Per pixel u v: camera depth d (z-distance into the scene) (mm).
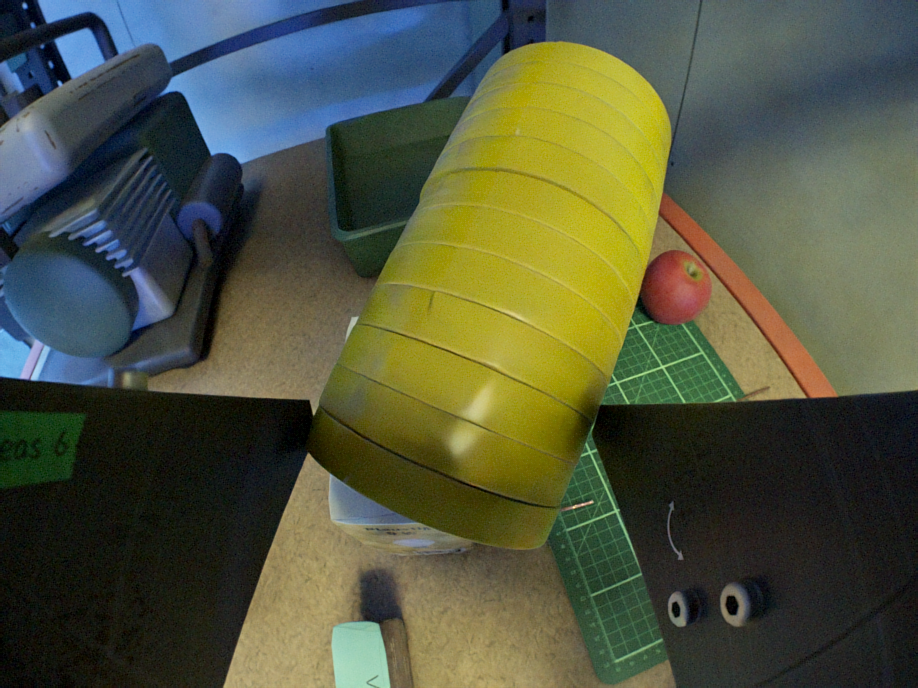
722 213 451
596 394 95
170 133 365
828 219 290
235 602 54
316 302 413
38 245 221
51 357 357
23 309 236
